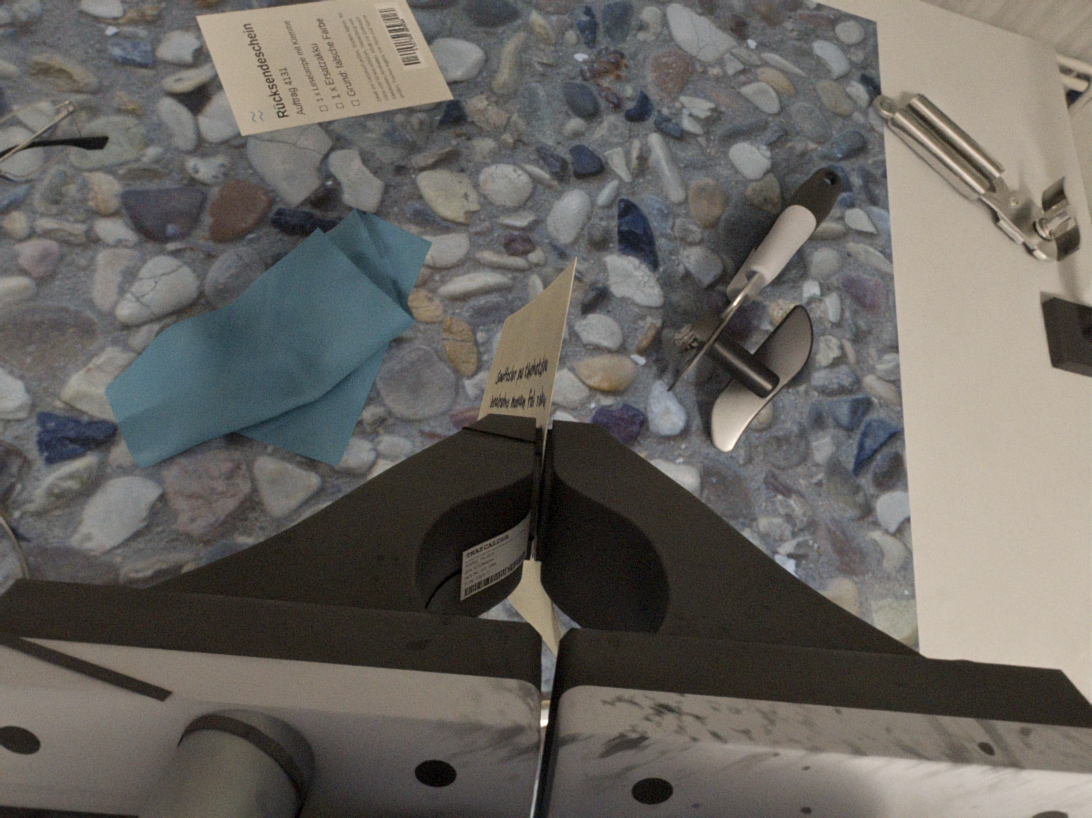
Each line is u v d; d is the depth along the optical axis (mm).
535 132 499
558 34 539
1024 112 635
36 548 337
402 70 491
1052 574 462
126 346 381
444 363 419
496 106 499
